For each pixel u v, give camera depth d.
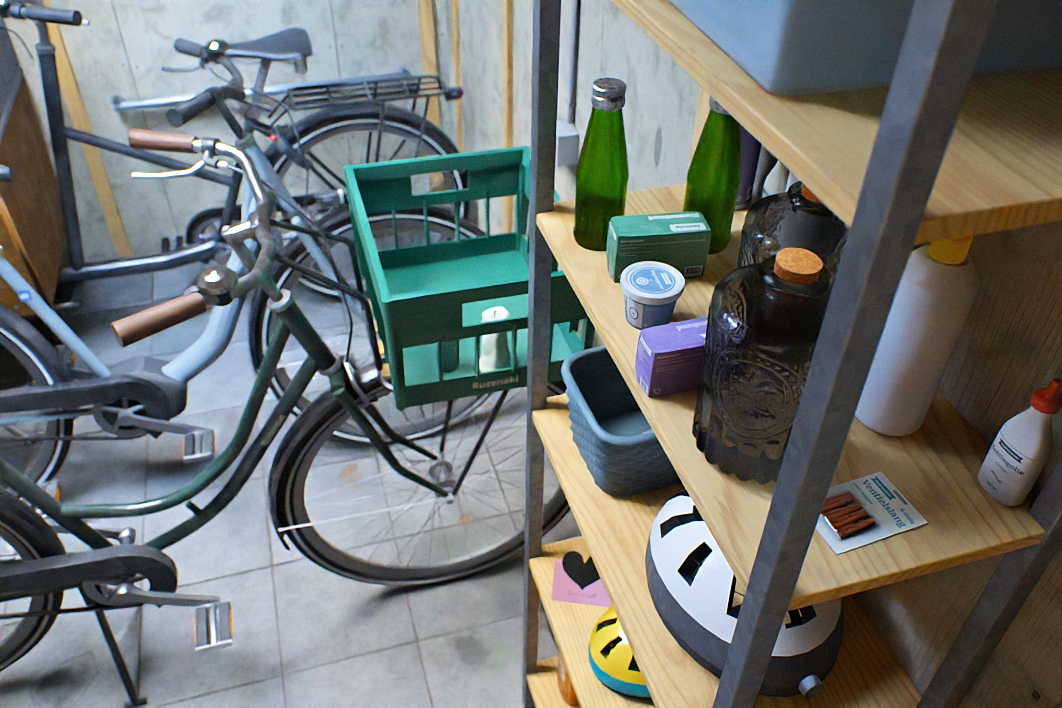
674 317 0.957
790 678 0.951
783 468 0.606
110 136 2.778
